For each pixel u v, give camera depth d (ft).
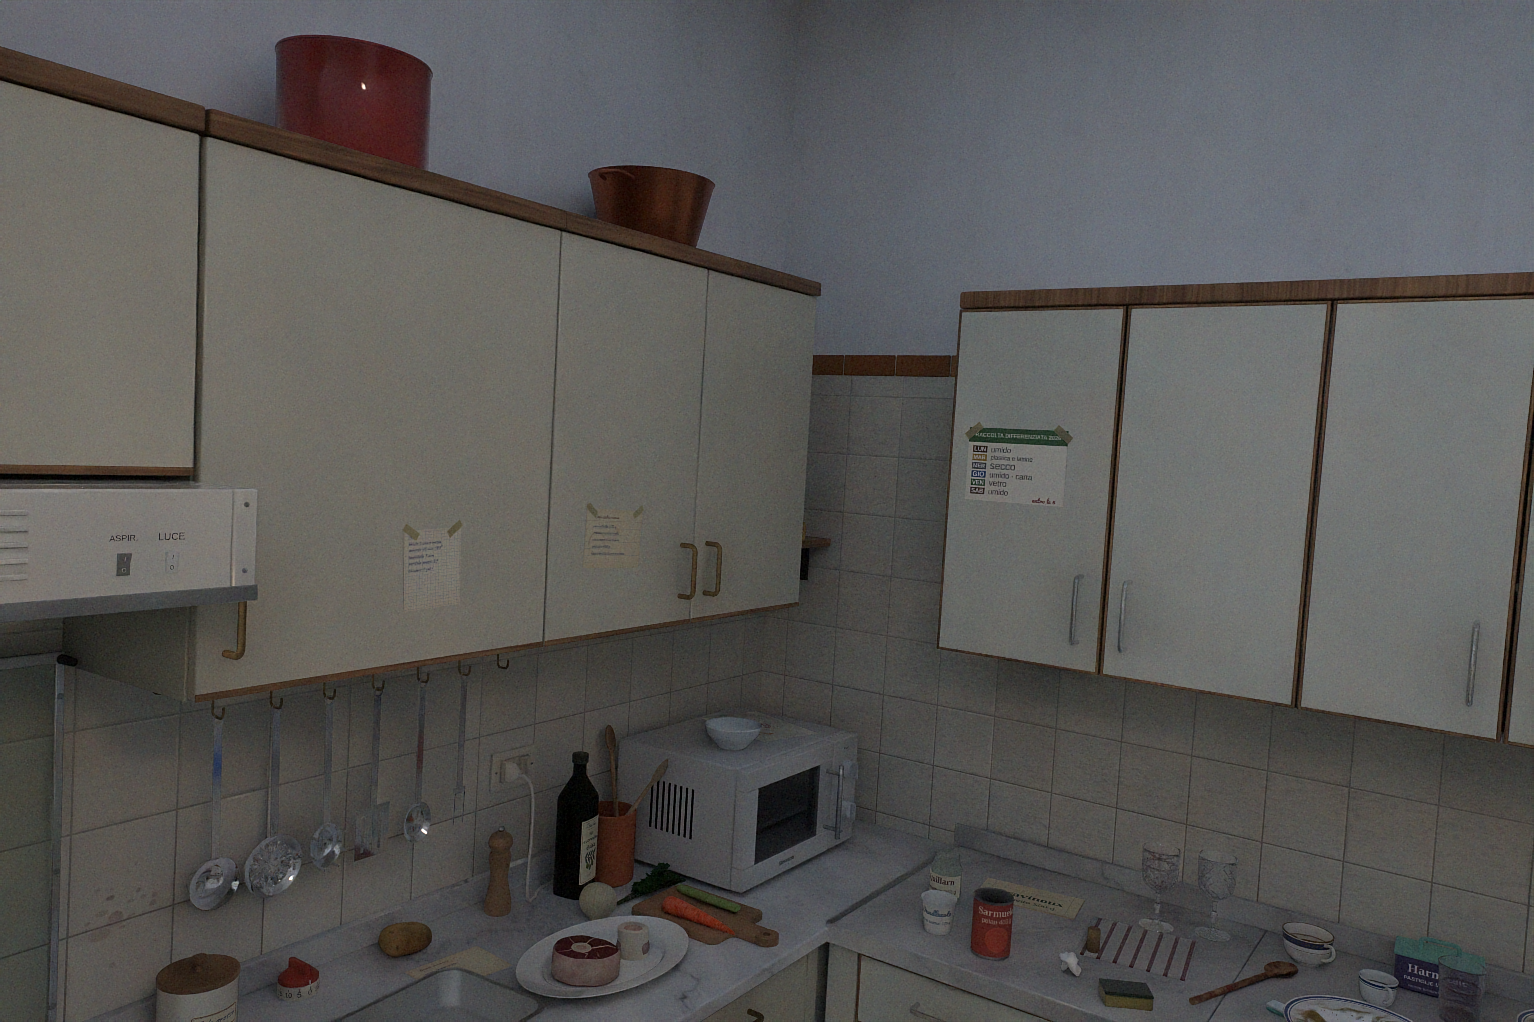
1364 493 6.442
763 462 7.958
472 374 5.762
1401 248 7.294
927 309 9.157
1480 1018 6.708
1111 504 7.258
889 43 9.305
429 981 6.055
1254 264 7.778
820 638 9.790
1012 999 6.703
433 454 5.603
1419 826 7.305
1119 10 8.259
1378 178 7.359
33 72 4.030
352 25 6.288
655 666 8.905
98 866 5.553
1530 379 6.008
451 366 5.649
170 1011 5.519
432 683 7.110
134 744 5.638
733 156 9.182
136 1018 5.701
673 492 7.164
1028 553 7.556
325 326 5.062
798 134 9.814
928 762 9.234
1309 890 7.670
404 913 6.998
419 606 5.605
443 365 5.608
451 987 6.138
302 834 6.449
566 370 6.303
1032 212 8.649
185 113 4.462
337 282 5.093
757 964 6.838
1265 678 6.752
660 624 7.160
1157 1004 6.588
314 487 5.083
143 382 4.443
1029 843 8.670
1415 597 6.315
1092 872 8.393
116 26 5.308
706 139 8.882
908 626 9.310
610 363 6.590
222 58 5.716
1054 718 8.630
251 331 4.783
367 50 5.382
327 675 5.213
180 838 5.871
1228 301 6.828
